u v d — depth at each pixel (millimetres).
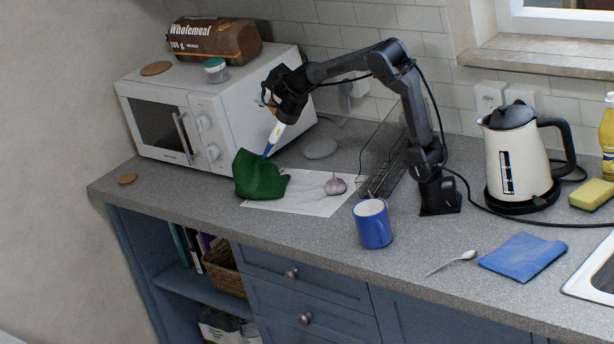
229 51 2811
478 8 2538
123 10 3066
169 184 2904
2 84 2809
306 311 2627
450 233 2310
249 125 2796
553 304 1991
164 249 3248
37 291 3001
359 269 2283
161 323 3311
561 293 2014
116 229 3133
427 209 2408
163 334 3329
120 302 3237
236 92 2740
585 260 2087
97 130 3067
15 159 2876
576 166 2428
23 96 2863
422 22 2636
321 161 2796
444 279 2156
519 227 2263
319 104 3097
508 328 2097
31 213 2943
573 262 2097
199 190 2822
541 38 2515
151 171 3014
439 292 2127
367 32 2794
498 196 2324
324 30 2910
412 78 2255
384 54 2235
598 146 2451
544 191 2301
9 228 2898
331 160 2786
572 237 2178
